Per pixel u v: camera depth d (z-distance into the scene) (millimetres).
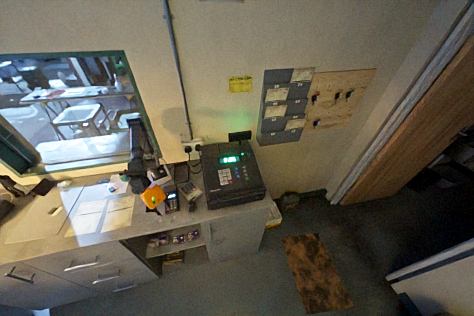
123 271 1216
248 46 922
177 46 848
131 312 1393
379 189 2042
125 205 1044
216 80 1000
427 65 1128
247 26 861
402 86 1243
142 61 855
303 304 1432
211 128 1211
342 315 1399
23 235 903
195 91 1014
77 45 759
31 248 861
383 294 1503
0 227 935
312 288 1520
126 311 1397
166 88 965
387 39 1080
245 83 1052
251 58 965
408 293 1414
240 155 1093
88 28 732
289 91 1128
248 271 1614
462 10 935
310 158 1721
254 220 1167
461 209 2131
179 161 1343
